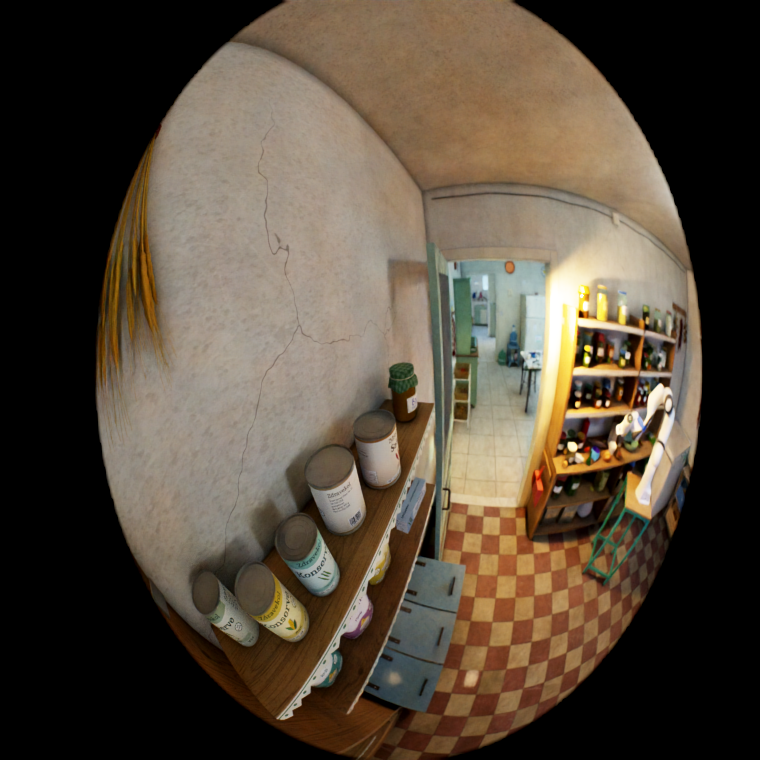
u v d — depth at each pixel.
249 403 0.276
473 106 0.437
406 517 0.644
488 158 0.803
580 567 0.792
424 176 1.091
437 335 0.725
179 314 0.141
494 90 0.318
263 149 0.218
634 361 0.739
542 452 1.490
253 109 0.149
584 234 0.873
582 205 0.799
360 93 0.381
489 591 1.103
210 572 0.108
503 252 1.233
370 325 0.681
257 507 0.267
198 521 0.141
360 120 0.506
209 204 0.153
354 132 0.487
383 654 0.530
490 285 7.149
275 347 0.333
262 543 0.259
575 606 0.518
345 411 0.555
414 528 0.658
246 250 0.248
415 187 1.177
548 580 0.916
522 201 1.052
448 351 1.373
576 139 0.318
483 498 1.996
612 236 0.708
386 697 0.295
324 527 0.338
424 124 0.590
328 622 0.176
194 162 0.089
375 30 0.134
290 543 0.203
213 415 0.206
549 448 1.333
